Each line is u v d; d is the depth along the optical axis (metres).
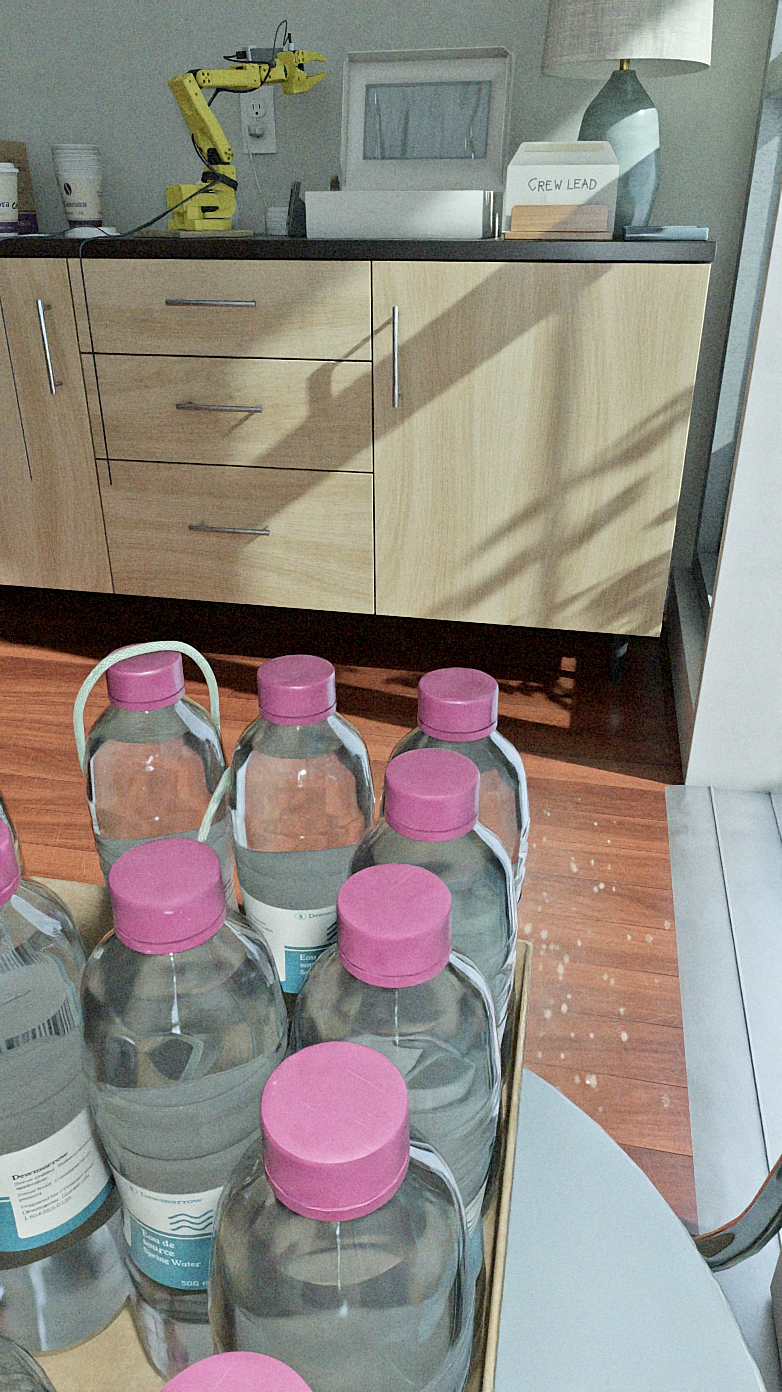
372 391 1.642
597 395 1.561
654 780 1.539
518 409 1.597
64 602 2.238
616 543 1.663
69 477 1.828
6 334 1.697
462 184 1.713
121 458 1.788
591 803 1.480
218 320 1.636
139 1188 0.286
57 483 1.839
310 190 1.918
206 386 1.692
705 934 1.204
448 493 1.686
